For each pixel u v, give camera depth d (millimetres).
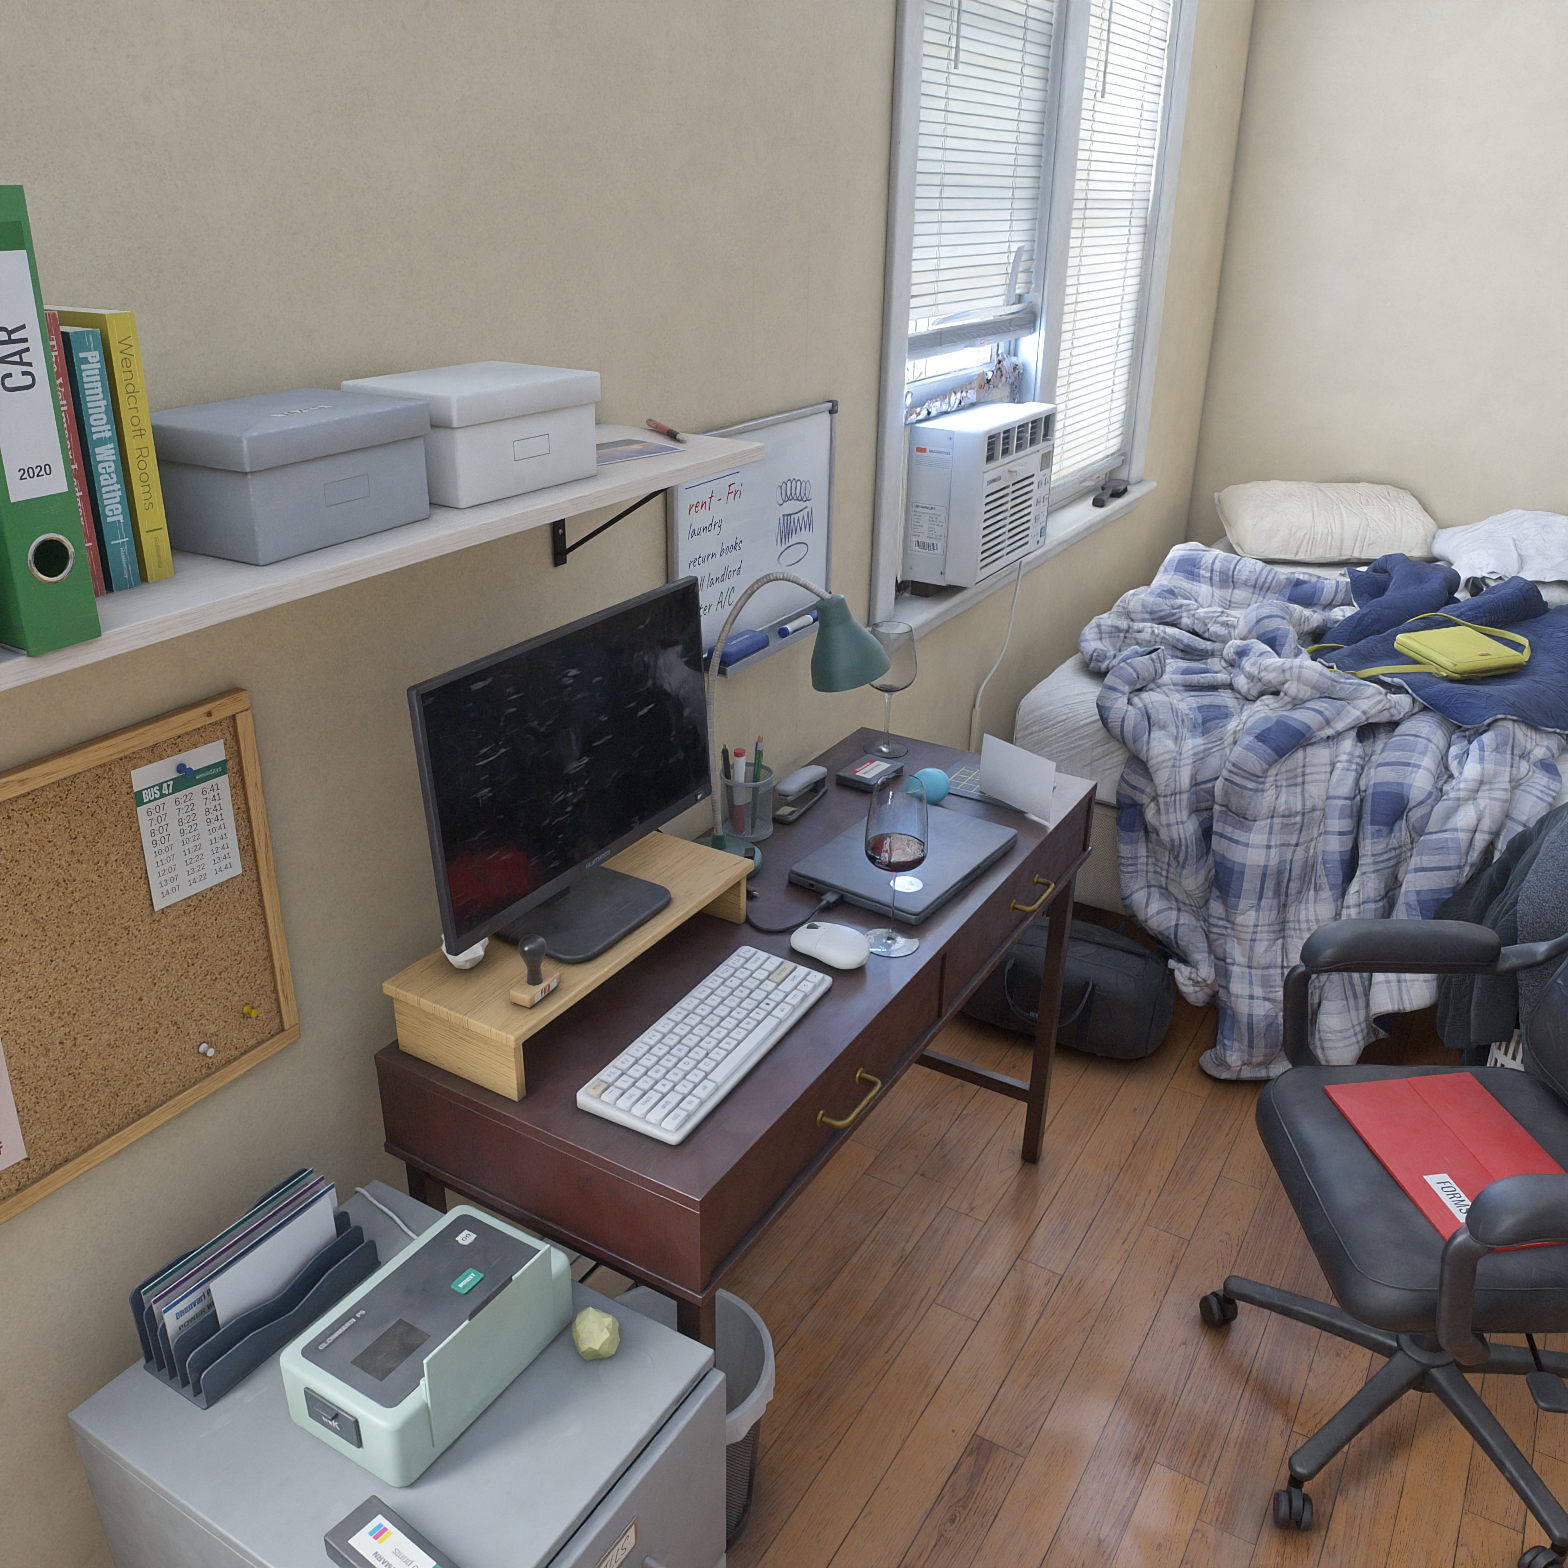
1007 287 2874
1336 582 3353
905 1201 2463
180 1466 1214
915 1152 2589
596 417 1750
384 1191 1562
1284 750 2623
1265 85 4017
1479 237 3866
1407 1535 1843
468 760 1379
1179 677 2928
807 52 1976
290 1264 1371
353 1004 1604
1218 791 2706
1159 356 3879
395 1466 1182
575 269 1650
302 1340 1246
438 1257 1348
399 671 1548
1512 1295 1627
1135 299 3652
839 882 1880
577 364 1694
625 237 1717
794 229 2055
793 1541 1831
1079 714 2959
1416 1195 1755
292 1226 1364
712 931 1798
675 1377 1326
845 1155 2578
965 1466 1947
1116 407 3705
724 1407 1373
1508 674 2892
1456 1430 2006
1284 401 4305
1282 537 4027
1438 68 3772
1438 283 3963
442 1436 1219
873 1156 2577
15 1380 1299
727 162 1868
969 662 3105
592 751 1556
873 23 2117
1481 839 2490
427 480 1309
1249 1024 2706
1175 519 4447
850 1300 2241
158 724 1263
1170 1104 2736
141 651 1250
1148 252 3621
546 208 1581
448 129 1424
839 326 2242
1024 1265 2320
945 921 1834
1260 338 4277
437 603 1576
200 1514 1171
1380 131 3903
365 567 1137
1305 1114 1941
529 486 1368
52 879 1208
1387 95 3861
